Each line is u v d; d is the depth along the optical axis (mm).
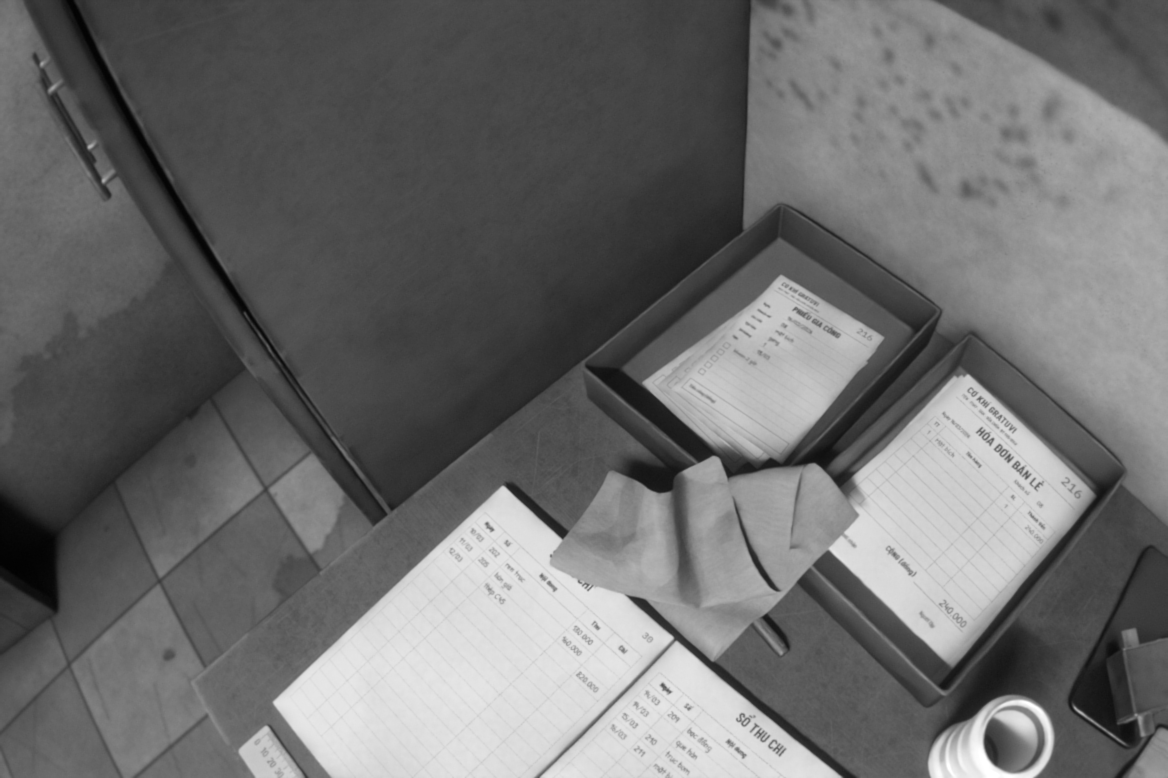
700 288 679
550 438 639
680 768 499
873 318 677
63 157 1017
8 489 1282
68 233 1110
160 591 1380
